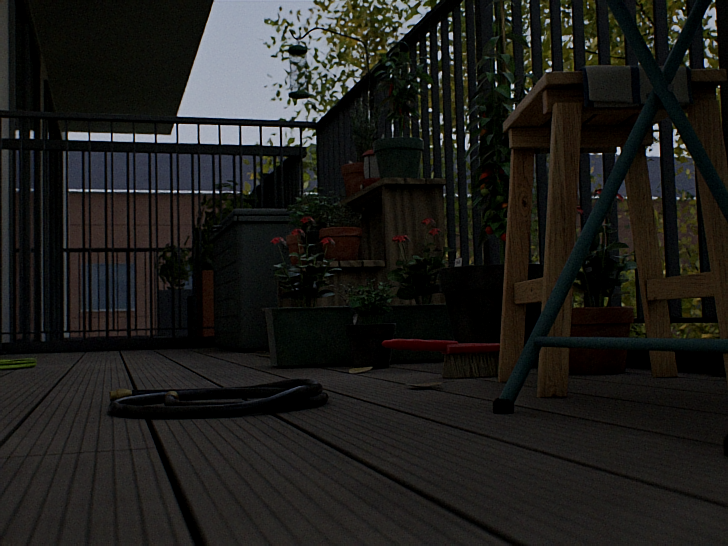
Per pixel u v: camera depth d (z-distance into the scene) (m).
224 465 0.699
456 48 2.698
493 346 1.654
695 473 0.609
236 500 0.559
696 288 1.299
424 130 2.976
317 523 0.490
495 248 2.452
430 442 0.796
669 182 1.688
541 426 0.889
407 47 3.173
